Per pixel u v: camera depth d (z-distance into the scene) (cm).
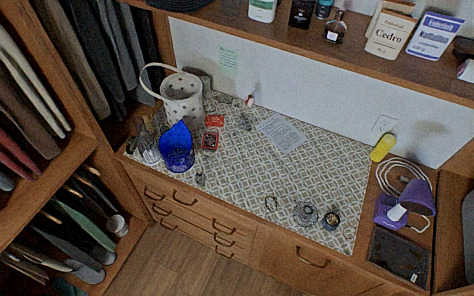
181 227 184.8
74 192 131.1
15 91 92.1
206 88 146.9
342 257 107.4
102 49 109.2
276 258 147.8
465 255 97.9
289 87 132.8
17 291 169.1
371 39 79.9
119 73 137.6
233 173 127.0
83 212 151.9
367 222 115.4
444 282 99.5
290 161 131.2
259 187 123.3
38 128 96.1
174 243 196.6
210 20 90.5
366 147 136.5
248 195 121.1
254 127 142.0
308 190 123.0
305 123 144.2
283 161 131.1
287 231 112.7
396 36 75.9
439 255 104.7
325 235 112.0
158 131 139.4
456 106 104.7
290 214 116.6
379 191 123.4
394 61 80.9
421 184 95.0
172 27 136.3
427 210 91.8
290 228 113.3
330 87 122.8
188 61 149.1
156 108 148.0
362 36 87.4
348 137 140.0
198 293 179.3
